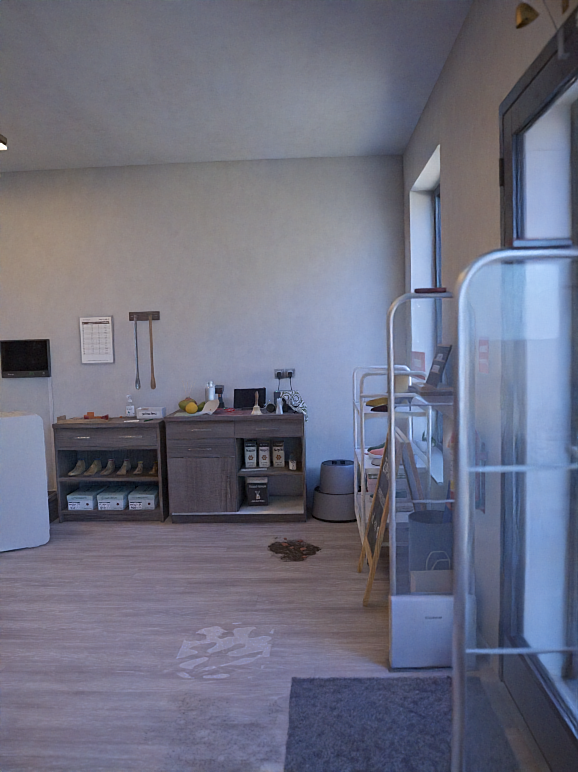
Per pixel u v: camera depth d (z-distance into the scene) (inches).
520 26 64.01
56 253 191.58
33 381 195.03
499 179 86.57
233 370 191.99
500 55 85.67
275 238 188.33
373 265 187.68
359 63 121.85
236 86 131.73
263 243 188.60
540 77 71.01
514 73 79.99
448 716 84.23
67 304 192.66
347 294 188.69
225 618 117.35
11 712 87.49
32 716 86.52
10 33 104.97
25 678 96.74
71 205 190.23
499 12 85.24
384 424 191.24
